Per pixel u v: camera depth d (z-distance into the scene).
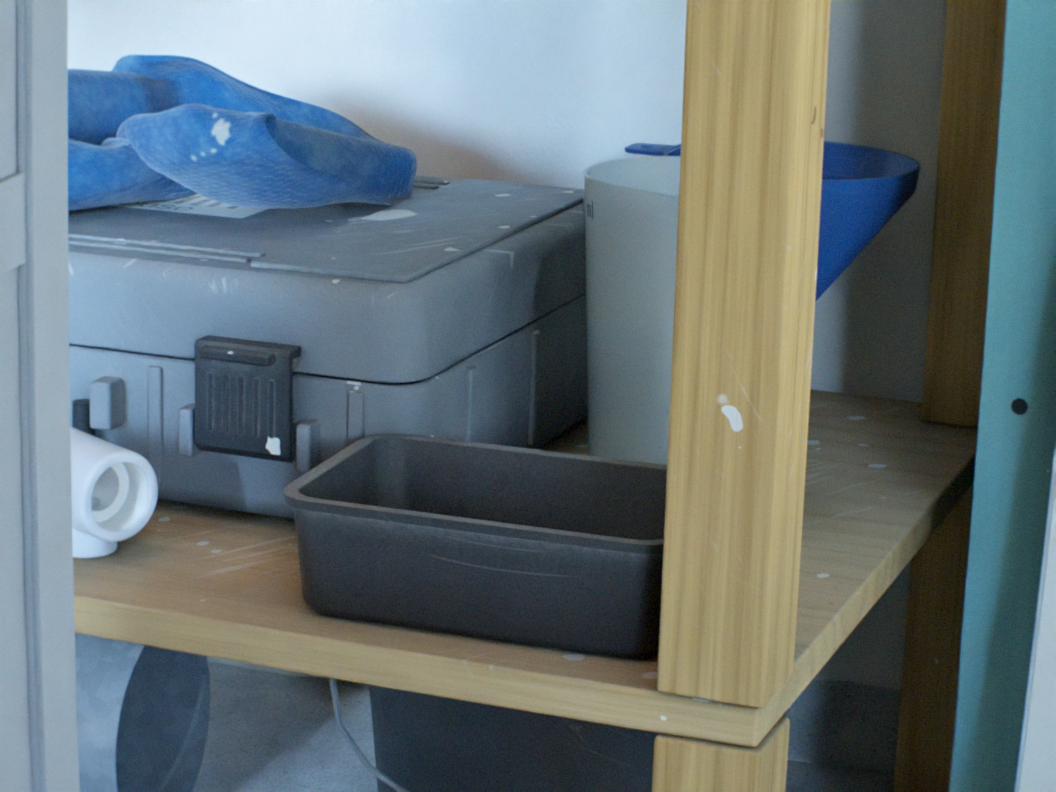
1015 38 1.200
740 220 1.003
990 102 1.431
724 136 0.998
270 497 1.255
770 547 1.029
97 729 1.410
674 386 1.028
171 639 1.142
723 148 0.999
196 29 1.658
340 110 1.635
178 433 1.265
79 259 1.270
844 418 1.491
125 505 1.211
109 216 1.369
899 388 1.547
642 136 1.568
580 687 1.075
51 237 0.623
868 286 1.539
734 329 1.014
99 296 1.264
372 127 1.630
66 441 0.644
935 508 1.339
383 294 1.214
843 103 1.520
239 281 1.237
